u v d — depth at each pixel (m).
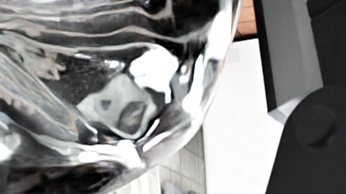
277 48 0.094
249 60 3.262
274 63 0.093
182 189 3.403
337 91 0.081
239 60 3.278
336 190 0.074
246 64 3.261
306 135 0.079
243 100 3.219
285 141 0.083
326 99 0.081
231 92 3.248
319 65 0.092
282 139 0.083
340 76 0.089
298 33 0.092
